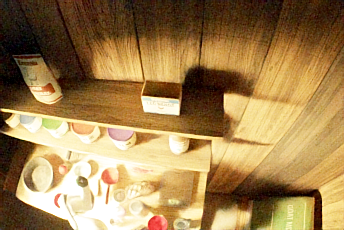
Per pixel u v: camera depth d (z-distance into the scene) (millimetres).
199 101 776
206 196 2062
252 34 568
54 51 741
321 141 975
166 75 784
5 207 1951
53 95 775
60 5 557
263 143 1090
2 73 905
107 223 1221
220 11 527
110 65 783
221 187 1881
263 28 539
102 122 745
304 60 587
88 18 604
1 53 768
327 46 506
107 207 1279
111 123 741
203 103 771
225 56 663
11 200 2007
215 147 1214
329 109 750
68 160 1357
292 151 1122
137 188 1250
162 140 1057
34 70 660
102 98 801
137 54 719
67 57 765
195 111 754
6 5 543
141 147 1041
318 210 1607
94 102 792
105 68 801
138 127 729
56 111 779
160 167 1417
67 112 774
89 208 968
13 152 1532
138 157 1014
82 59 772
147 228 1205
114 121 745
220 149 1227
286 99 769
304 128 908
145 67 764
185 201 1273
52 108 788
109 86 830
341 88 629
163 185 1333
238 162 1345
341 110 729
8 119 1033
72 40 691
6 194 2041
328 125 843
